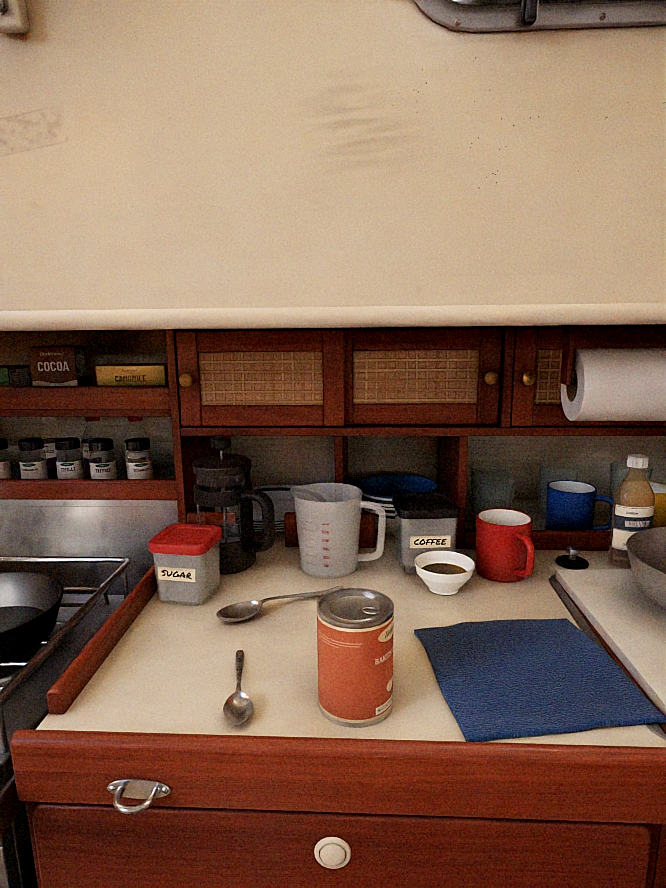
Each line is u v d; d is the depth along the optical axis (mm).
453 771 509
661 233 587
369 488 1137
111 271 629
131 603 775
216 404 978
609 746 509
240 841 538
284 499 1215
